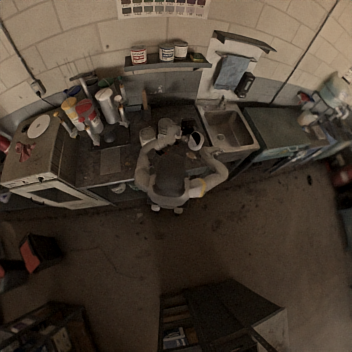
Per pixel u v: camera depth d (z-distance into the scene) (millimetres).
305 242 1590
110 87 663
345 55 633
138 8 452
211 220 1684
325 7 320
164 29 605
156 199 686
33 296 941
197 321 717
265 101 1354
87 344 723
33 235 1032
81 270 1273
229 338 483
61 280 1160
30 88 617
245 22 578
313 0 313
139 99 1080
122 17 477
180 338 611
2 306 671
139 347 908
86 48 576
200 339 512
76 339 654
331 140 1421
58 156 748
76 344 608
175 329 704
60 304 1005
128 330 1013
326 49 646
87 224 1521
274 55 809
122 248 1460
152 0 425
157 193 638
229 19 566
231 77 928
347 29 391
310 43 638
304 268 1413
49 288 1068
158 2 441
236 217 1718
